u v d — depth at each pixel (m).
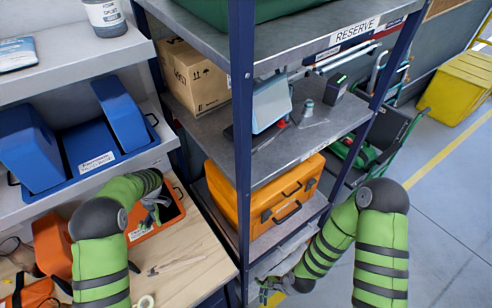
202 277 0.961
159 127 0.887
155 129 0.880
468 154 2.516
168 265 0.994
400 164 2.449
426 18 2.019
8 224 0.666
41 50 0.604
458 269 1.797
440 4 2.017
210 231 1.085
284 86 0.716
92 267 0.457
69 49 0.604
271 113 0.710
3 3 0.617
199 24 0.538
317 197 1.359
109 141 0.828
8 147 0.605
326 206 1.308
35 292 0.919
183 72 0.777
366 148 1.755
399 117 1.600
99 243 0.470
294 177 1.084
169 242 1.056
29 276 0.978
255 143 0.765
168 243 1.054
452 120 2.739
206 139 0.813
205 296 0.929
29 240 1.065
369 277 0.496
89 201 0.503
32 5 0.649
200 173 1.518
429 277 1.766
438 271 1.791
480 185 2.268
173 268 0.976
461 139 2.656
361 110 0.894
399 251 0.492
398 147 1.625
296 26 0.520
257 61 0.426
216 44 0.472
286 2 0.535
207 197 1.375
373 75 1.864
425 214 2.089
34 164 0.638
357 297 0.508
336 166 1.778
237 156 0.581
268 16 0.529
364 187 0.553
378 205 0.520
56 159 0.709
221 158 0.757
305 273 0.719
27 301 0.899
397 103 2.906
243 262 1.036
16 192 0.714
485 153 2.520
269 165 0.734
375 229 0.513
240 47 0.383
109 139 0.834
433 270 1.796
